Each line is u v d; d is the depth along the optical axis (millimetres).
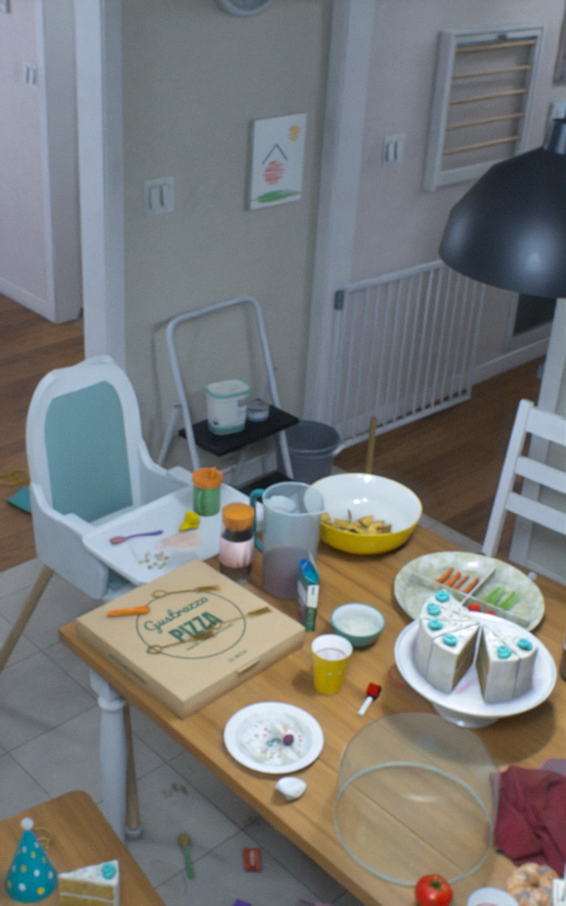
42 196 5342
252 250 3842
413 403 4701
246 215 3757
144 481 2981
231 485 4182
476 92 4366
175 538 2632
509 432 4779
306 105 3752
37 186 5348
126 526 2667
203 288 3750
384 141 4093
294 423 3742
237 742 1990
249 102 3570
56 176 5246
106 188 3301
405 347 4703
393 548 2505
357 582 2457
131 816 2725
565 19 4581
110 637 2173
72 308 5616
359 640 2219
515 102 4572
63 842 2147
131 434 2930
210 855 2701
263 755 1972
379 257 4344
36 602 2909
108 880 1960
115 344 3560
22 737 3022
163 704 2078
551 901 1641
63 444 2773
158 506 2754
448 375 5021
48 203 5300
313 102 3769
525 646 1956
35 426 2690
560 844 1804
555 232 1515
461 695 1988
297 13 3564
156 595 2301
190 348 3817
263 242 3864
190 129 3446
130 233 3441
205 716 2056
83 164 3341
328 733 2032
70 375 2754
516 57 4459
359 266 4280
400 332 4636
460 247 1596
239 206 3718
